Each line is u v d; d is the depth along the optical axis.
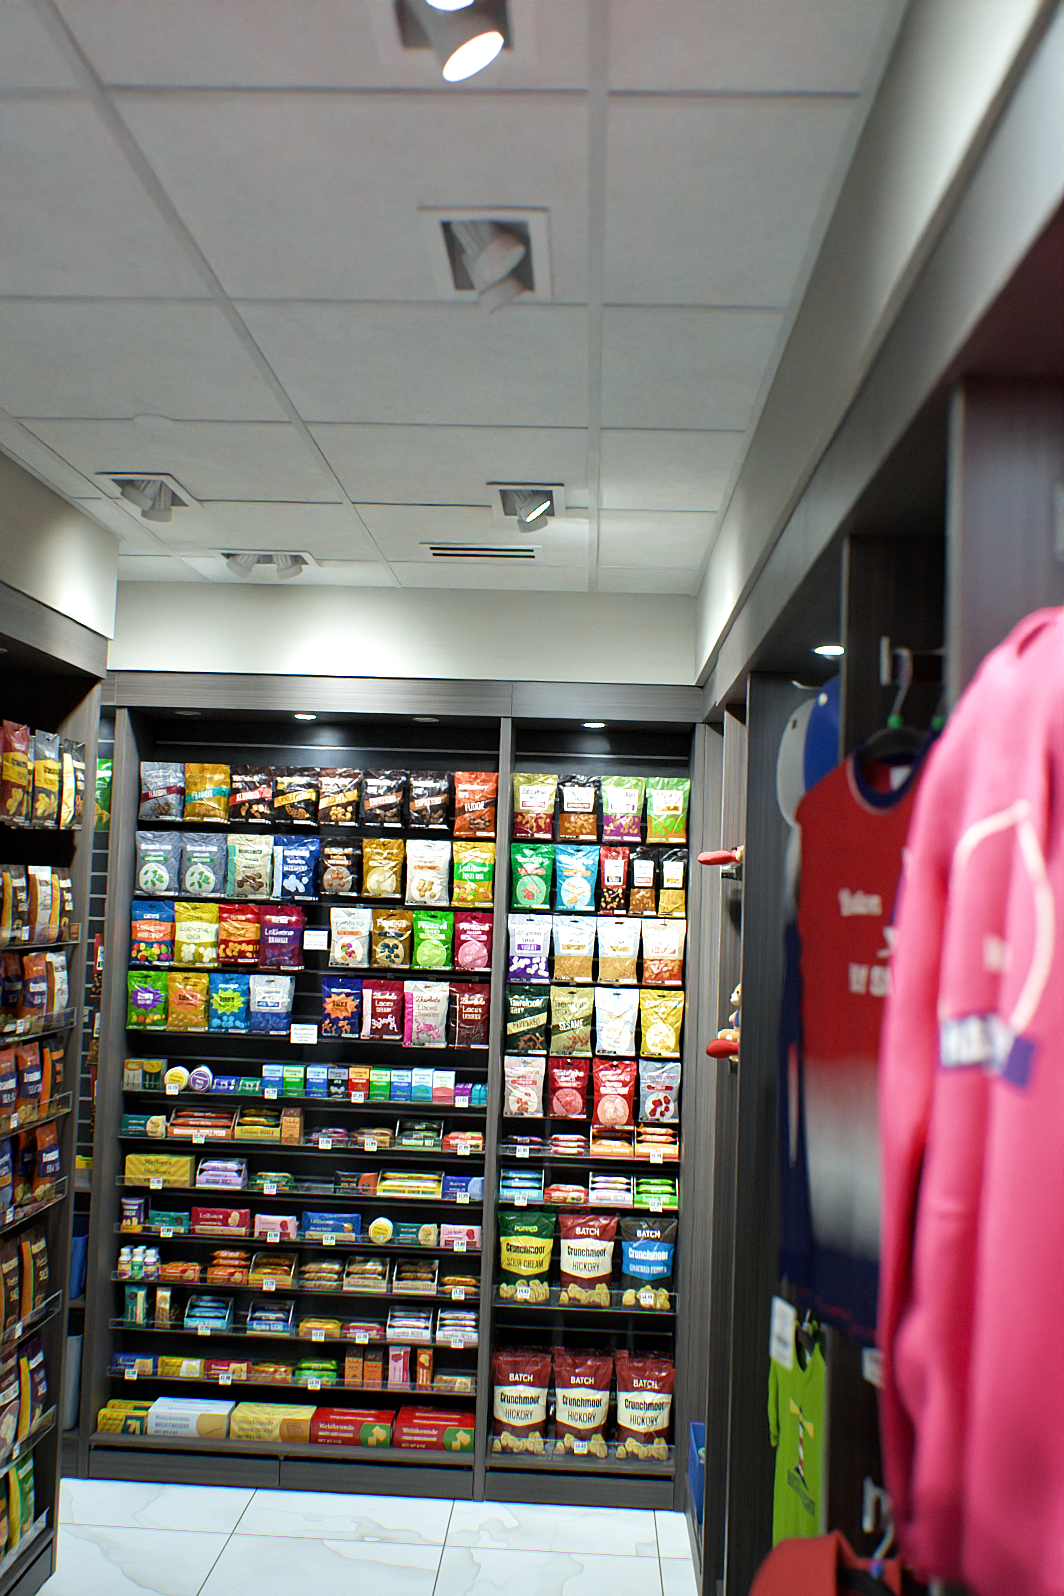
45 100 1.750
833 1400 1.940
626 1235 4.497
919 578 2.011
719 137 1.792
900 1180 1.185
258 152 1.867
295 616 4.547
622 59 1.634
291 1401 4.716
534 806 4.619
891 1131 1.201
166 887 4.660
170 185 1.964
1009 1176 0.981
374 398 2.796
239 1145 4.781
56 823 3.863
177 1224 4.600
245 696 4.550
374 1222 4.573
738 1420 3.144
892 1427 1.216
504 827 4.498
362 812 4.840
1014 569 1.387
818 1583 1.717
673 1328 4.624
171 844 4.675
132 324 2.462
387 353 2.558
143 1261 4.612
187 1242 4.766
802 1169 1.832
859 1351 1.943
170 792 4.681
